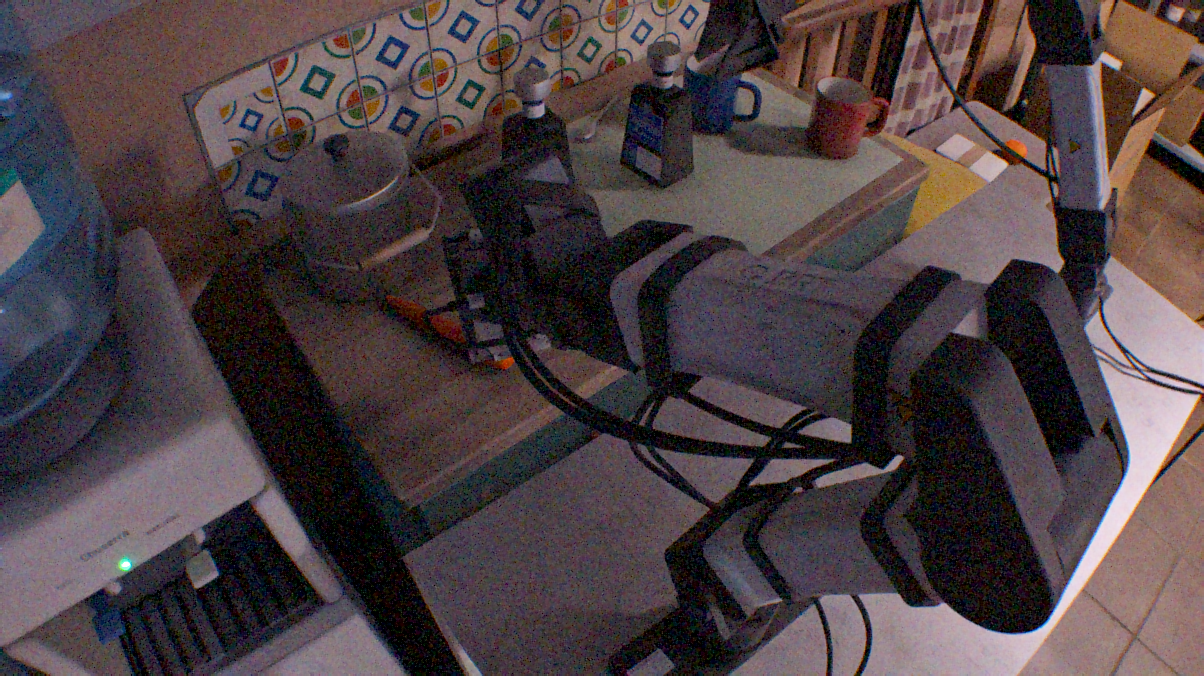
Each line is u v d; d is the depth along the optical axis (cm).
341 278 78.3
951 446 24.2
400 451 69.0
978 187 137.7
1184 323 83.3
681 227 41.4
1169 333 82.0
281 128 83.6
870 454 28.8
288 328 79.1
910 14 143.0
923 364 24.3
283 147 85.5
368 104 90.0
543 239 44.2
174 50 68.8
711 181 96.6
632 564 62.9
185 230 83.3
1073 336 26.3
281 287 83.0
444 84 95.9
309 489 128.7
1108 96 160.5
